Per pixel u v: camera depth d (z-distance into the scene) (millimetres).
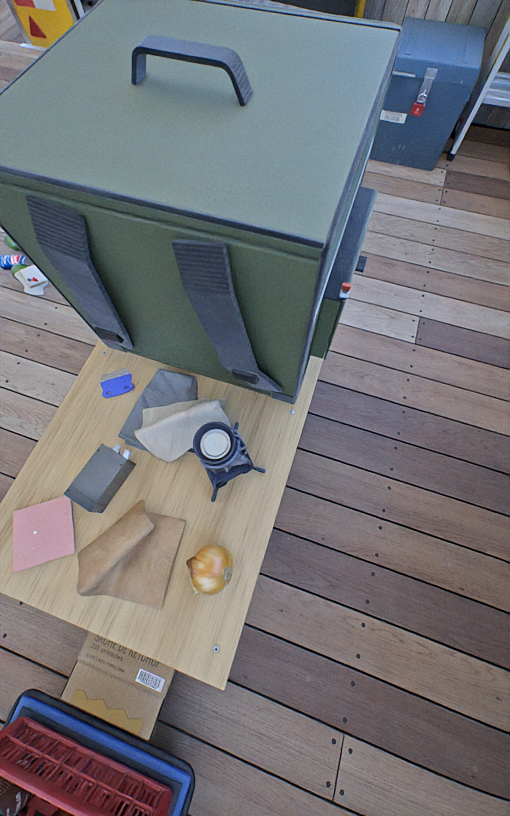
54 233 383
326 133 361
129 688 810
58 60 422
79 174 338
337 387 1292
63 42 439
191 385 695
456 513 1110
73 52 429
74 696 804
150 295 476
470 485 1145
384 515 1110
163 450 620
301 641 976
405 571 1044
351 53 423
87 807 624
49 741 749
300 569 1049
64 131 366
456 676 943
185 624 537
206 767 873
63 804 614
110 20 461
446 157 1817
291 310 400
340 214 316
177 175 337
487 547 1070
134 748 778
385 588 1027
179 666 516
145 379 709
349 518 1107
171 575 564
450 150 1777
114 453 598
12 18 2471
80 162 346
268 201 320
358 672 947
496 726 901
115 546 535
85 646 843
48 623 999
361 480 1155
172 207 318
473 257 1541
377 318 1414
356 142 354
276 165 341
